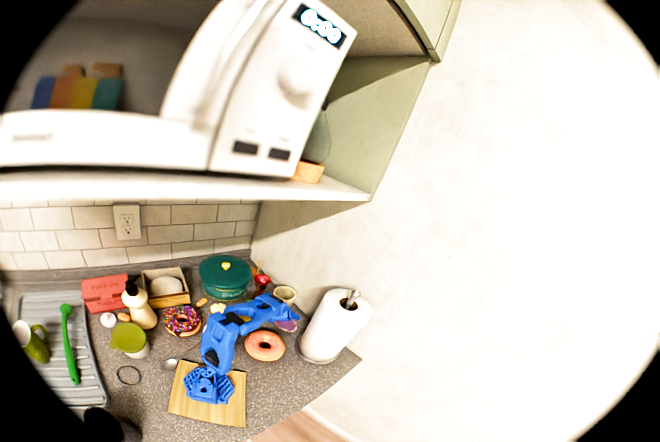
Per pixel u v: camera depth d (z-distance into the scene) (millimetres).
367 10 217
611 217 151
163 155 135
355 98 440
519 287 263
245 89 157
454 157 340
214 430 133
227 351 226
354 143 446
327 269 533
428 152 370
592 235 179
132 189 118
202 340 240
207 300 489
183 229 519
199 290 510
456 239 342
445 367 326
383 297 434
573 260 201
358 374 475
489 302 295
